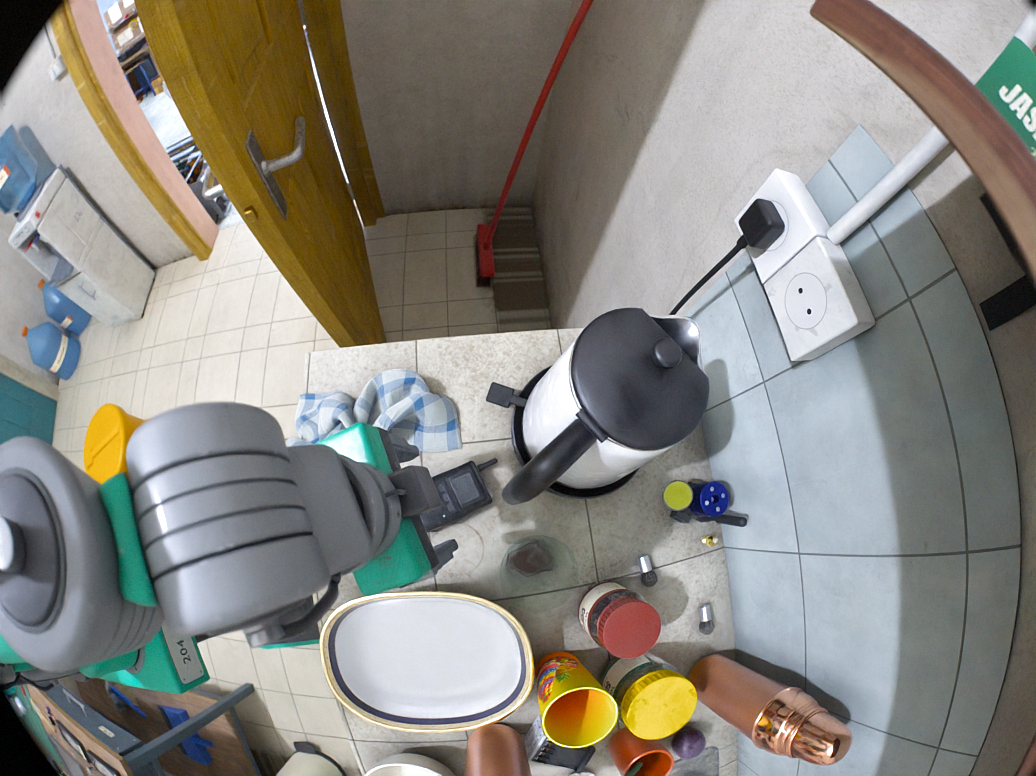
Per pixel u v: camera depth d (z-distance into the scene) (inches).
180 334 49.18
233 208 59.31
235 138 10.68
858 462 10.40
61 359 34.07
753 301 15.61
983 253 4.90
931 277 6.82
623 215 29.10
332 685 11.67
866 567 9.51
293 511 4.10
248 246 57.08
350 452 8.69
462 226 65.17
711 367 19.68
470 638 15.21
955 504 6.23
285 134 18.76
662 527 18.92
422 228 63.76
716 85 14.39
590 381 10.92
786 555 14.02
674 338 13.40
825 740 6.85
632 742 13.19
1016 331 4.24
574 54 33.07
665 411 10.93
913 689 5.67
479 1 28.64
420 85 39.47
